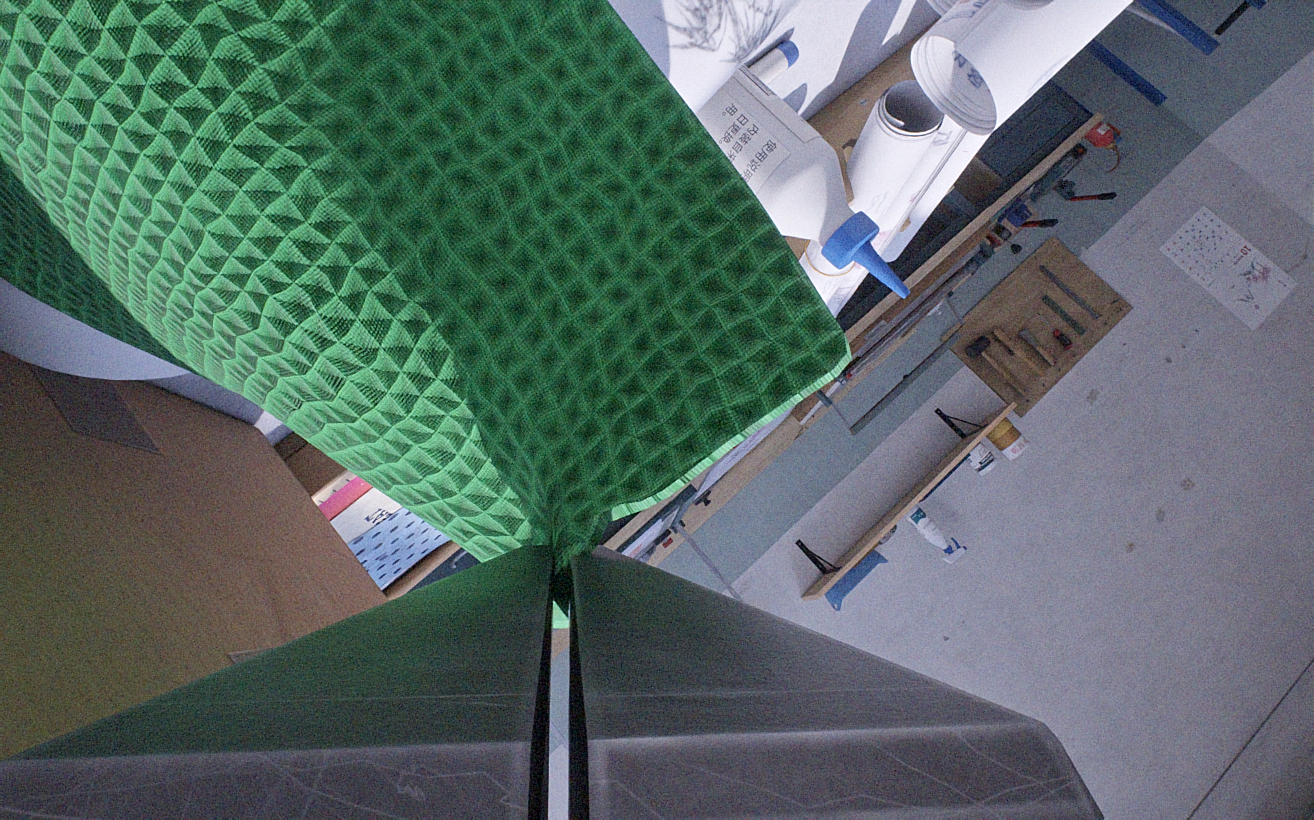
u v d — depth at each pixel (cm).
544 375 12.2
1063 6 39.3
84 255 15.8
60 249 16.6
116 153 12.2
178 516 25.9
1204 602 286.4
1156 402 310.3
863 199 65.4
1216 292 326.5
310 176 11.9
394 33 12.0
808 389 10.8
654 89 12.4
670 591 8.0
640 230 12.4
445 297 12.1
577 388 12.2
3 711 14.3
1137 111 354.1
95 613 18.6
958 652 278.0
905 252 327.5
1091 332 317.2
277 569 29.8
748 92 40.3
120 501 23.4
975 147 87.0
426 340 12.2
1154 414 308.7
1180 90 345.0
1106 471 300.7
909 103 60.4
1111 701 274.6
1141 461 302.4
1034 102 283.2
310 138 11.8
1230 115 335.3
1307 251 334.2
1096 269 328.0
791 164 39.1
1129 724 272.4
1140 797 265.2
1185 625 283.6
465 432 12.6
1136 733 271.6
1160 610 285.0
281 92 11.7
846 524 290.9
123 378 21.7
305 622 28.5
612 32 12.4
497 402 12.2
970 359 311.7
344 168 11.9
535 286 12.4
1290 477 302.5
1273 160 333.4
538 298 12.4
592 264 12.5
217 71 11.6
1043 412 307.3
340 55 11.9
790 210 40.0
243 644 23.5
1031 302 320.5
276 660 5.2
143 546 22.6
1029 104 282.8
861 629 279.3
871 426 303.1
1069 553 290.3
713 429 11.2
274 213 12.0
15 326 19.8
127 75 11.7
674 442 11.5
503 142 12.4
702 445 11.2
